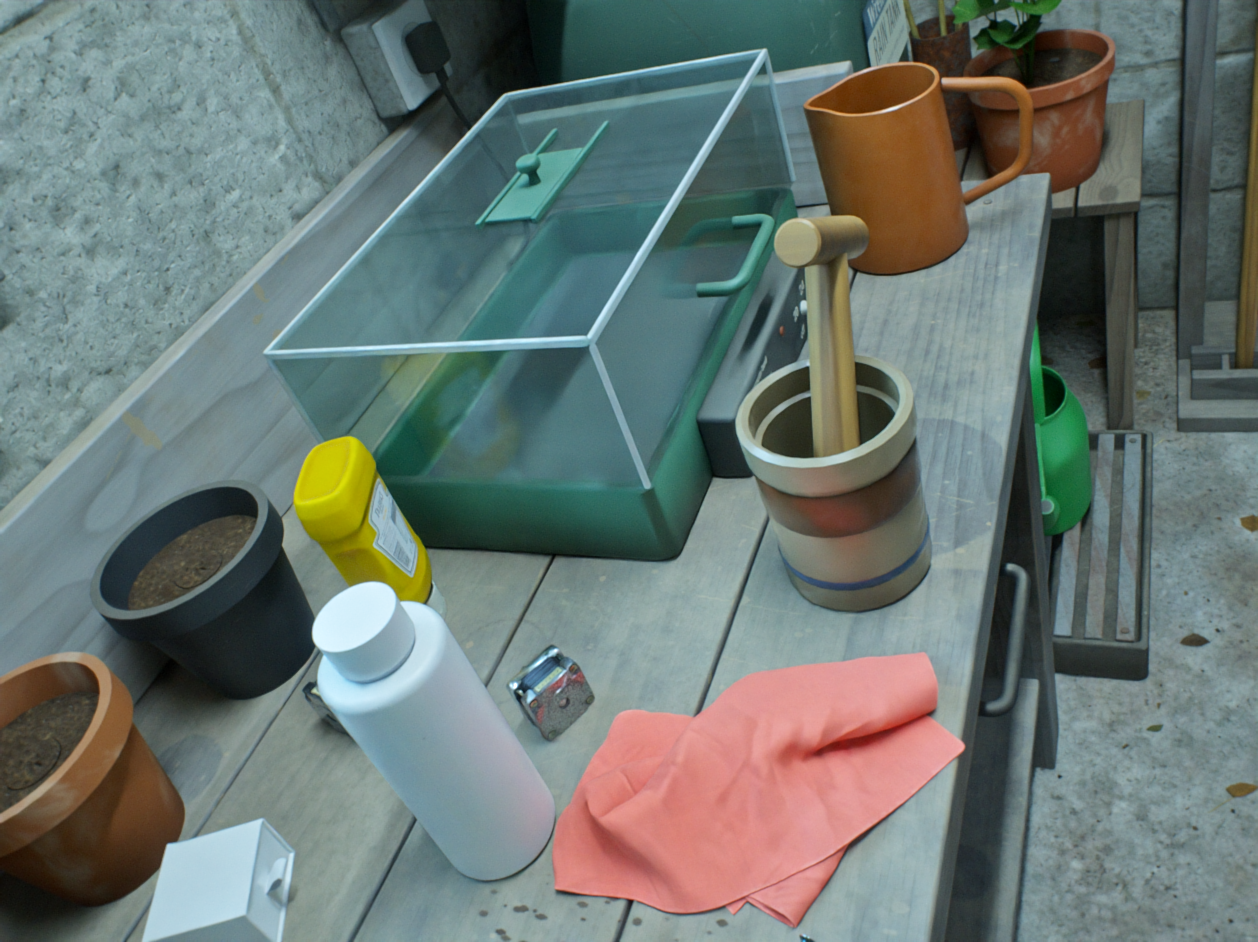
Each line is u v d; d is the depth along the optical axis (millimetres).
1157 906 1259
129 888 640
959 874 1157
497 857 557
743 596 675
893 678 568
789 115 973
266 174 911
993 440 712
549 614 715
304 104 950
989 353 782
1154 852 1307
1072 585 1550
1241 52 1708
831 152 867
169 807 658
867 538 595
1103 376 1975
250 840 593
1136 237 1856
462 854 555
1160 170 1880
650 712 627
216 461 834
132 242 793
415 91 1018
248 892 567
